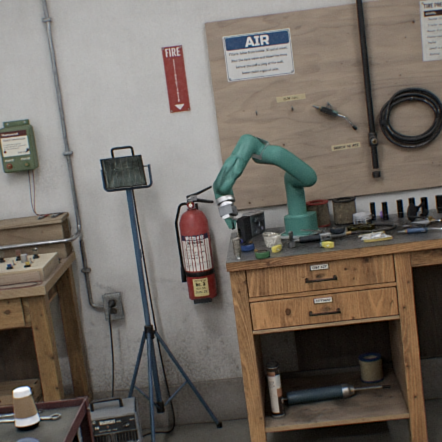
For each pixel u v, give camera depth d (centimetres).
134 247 448.6
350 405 433.7
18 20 454.0
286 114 454.9
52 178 466.9
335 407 433.6
